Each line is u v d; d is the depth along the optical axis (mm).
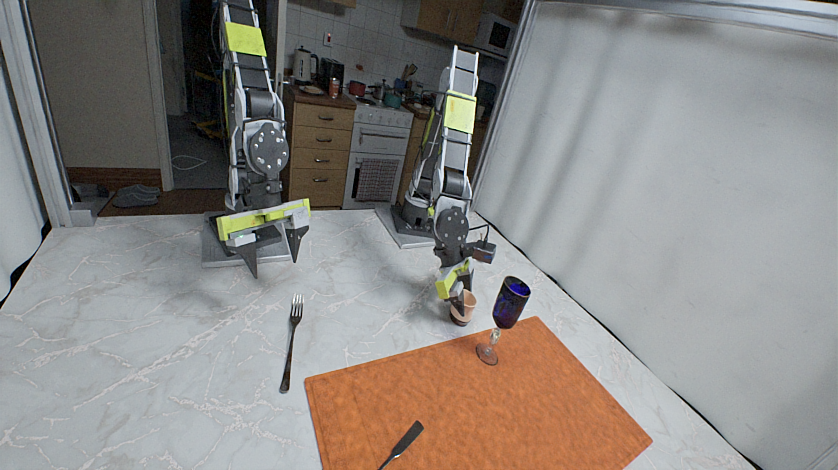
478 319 740
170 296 588
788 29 485
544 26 957
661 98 694
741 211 581
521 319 777
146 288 588
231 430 431
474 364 622
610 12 787
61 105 2040
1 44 517
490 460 475
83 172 2252
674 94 672
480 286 851
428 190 924
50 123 591
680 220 680
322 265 769
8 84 538
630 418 595
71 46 1935
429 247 954
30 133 565
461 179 651
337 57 2726
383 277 786
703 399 645
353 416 484
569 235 921
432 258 908
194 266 665
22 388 401
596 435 549
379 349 605
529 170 1031
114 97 2159
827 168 476
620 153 784
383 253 871
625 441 551
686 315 665
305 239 839
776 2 492
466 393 563
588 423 566
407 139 2770
